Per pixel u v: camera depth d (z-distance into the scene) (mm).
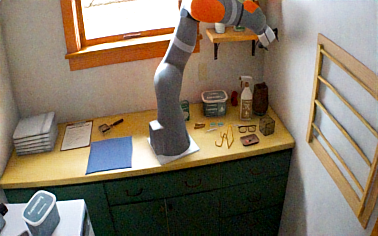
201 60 2182
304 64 1632
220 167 1848
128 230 1926
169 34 2119
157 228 1959
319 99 1501
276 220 2136
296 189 1874
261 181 1936
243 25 1630
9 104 1908
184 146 1795
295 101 1802
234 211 2005
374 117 1030
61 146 1913
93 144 1917
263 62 2273
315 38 1468
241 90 2339
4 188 1610
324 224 1501
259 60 2260
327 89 1408
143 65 2121
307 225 1721
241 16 1587
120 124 2113
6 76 1874
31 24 1835
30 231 1170
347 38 1173
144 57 2081
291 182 1950
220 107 2096
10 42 1844
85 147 1902
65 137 1998
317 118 1541
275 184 1973
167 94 1614
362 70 1067
